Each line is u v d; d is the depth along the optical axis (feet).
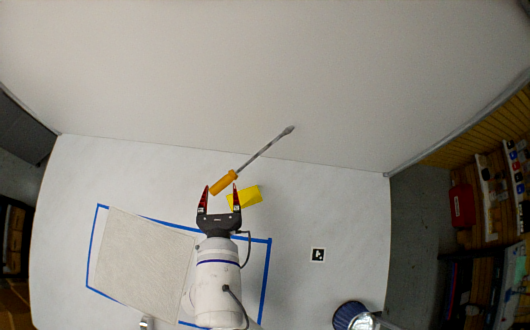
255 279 2.349
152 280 2.249
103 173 2.731
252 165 2.870
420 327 3.978
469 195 5.108
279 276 2.370
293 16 0.960
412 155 2.215
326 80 1.405
